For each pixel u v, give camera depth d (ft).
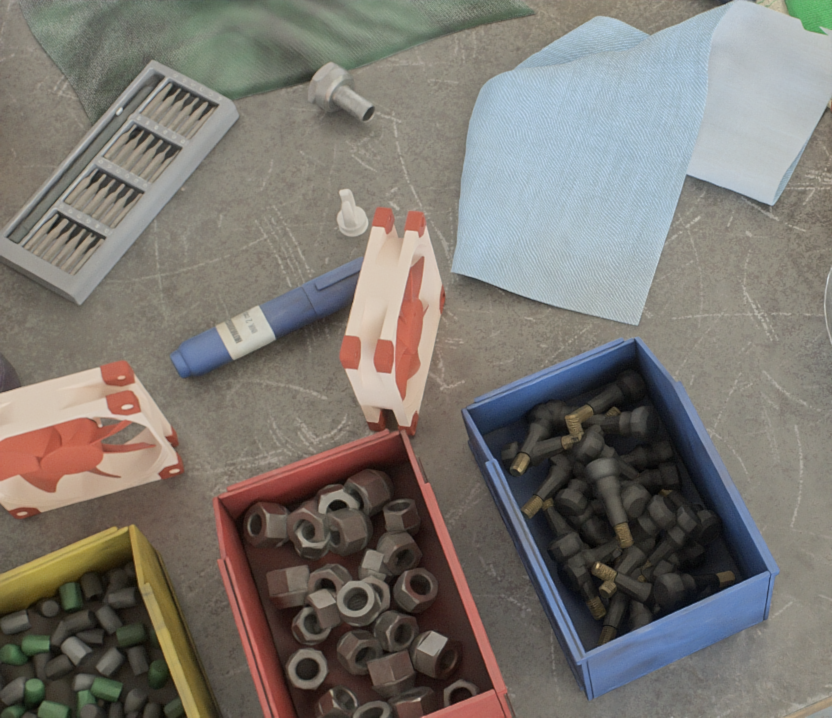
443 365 2.979
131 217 3.044
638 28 3.315
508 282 3.027
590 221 3.106
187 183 3.134
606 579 2.714
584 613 2.770
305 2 3.321
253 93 3.221
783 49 3.274
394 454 2.827
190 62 3.250
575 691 2.725
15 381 2.888
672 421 2.832
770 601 2.696
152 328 2.999
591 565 2.736
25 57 3.252
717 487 2.687
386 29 3.294
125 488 2.859
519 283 3.032
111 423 2.916
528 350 2.996
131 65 3.243
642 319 3.029
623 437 2.911
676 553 2.767
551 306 3.036
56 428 2.623
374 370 2.718
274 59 3.257
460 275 3.060
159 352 2.978
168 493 2.861
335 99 3.159
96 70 3.236
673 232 3.110
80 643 2.671
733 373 2.985
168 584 2.767
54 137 3.172
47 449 2.680
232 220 3.101
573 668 2.701
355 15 3.308
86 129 3.182
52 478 2.772
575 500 2.763
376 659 2.677
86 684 2.649
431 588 2.727
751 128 3.200
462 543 2.833
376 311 2.691
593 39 3.262
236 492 2.717
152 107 3.152
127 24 3.287
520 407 2.874
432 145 3.183
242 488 2.720
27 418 2.588
